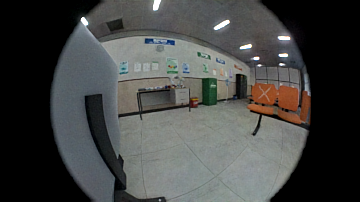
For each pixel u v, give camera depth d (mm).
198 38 2597
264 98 882
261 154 462
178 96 2126
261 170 283
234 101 3610
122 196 112
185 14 1227
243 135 927
